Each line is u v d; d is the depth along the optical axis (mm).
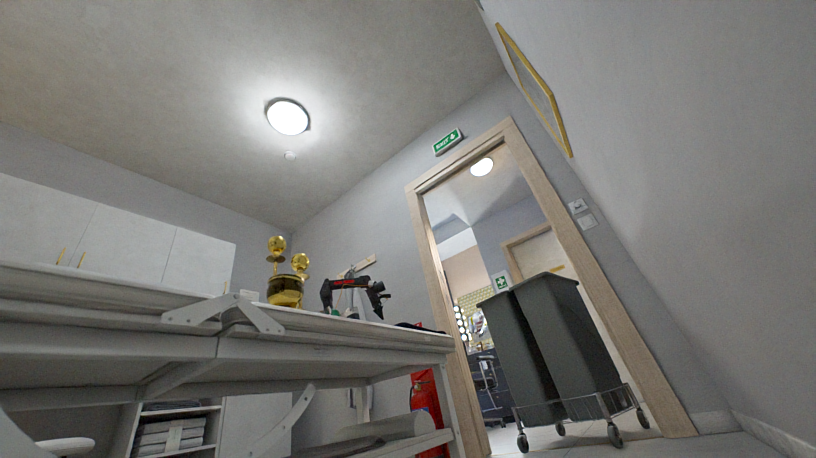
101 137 2411
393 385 2200
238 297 706
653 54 426
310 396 854
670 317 1379
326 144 2858
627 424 1800
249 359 732
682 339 1331
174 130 2470
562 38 756
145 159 2652
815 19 216
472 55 2374
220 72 2157
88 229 2046
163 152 2625
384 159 3152
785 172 315
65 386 825
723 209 468
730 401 1137
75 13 1750
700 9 308
